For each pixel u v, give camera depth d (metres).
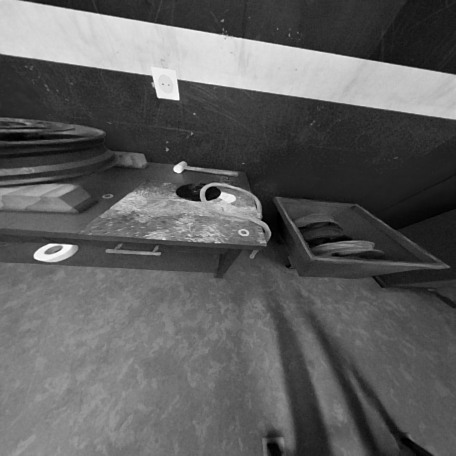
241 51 0.376
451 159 0.629
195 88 0.445
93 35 0.361
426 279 0.801
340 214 0.981
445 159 0.629
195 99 0.469
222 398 0.525
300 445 0.464
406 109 0.475
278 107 0.481
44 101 0.487
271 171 0.717
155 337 0.645
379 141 0.570
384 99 0.454
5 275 0.793
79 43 0.373
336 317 0.796
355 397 0.561
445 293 1.001
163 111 0.502
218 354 0.621
